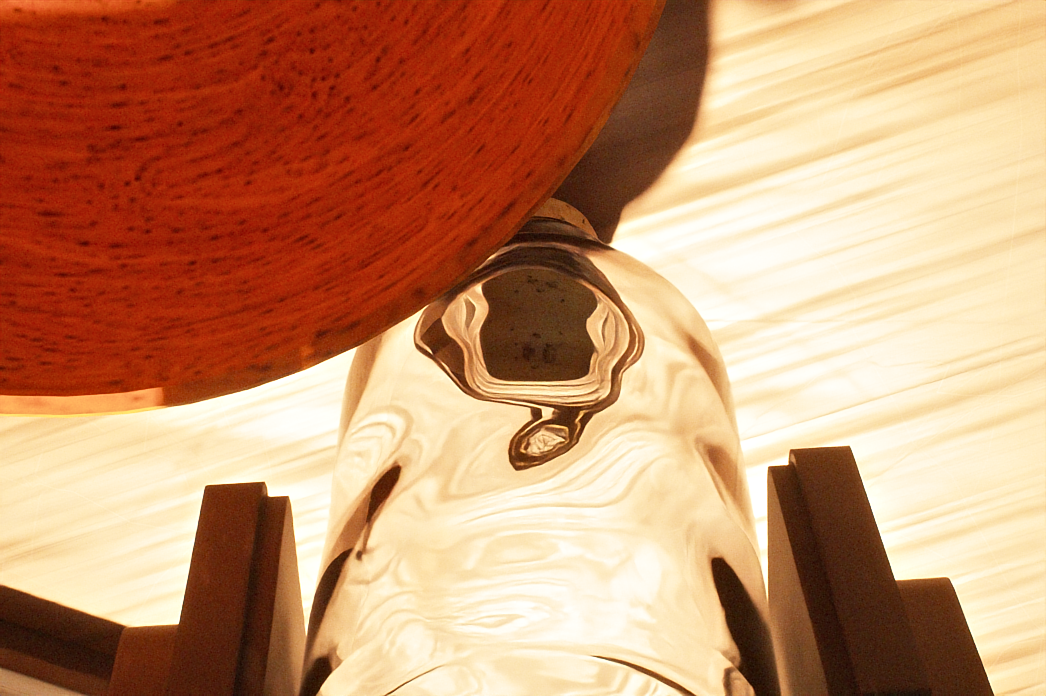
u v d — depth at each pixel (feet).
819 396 0.907
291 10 0.773
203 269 0.744
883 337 0.895
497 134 0.704
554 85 0.686
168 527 0.938
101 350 0.724
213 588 0.597
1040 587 0.948
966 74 0.843
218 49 0.778
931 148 0.857
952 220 0.871
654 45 0.839
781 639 0.645
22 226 0.760
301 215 0.744
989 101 0.848
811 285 0.884
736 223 0.872
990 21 0.833
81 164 0.772
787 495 0.632
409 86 0.744
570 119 0.669
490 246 0.681
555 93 0.684
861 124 0.853
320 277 0.721
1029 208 0.868
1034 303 0.887
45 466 0.925
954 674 0.589
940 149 0.857
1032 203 0.867
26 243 0.757
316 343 0.699
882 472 0.923
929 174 0.862
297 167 0.755
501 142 0.700
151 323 0.732
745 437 0.916
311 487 0.929
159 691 0.602
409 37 0.749
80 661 0.954
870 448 0.918
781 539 0.630
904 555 0.942
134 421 0.915
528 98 0.697
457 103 0.727
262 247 0.743
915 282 0.883
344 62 0.761
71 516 0.936
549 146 0.673
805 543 0.609
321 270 0.724
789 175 0.863
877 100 0.848
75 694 0.937
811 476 0.633
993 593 0.950
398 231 0.715
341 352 0.701
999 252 0.877
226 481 0.928
